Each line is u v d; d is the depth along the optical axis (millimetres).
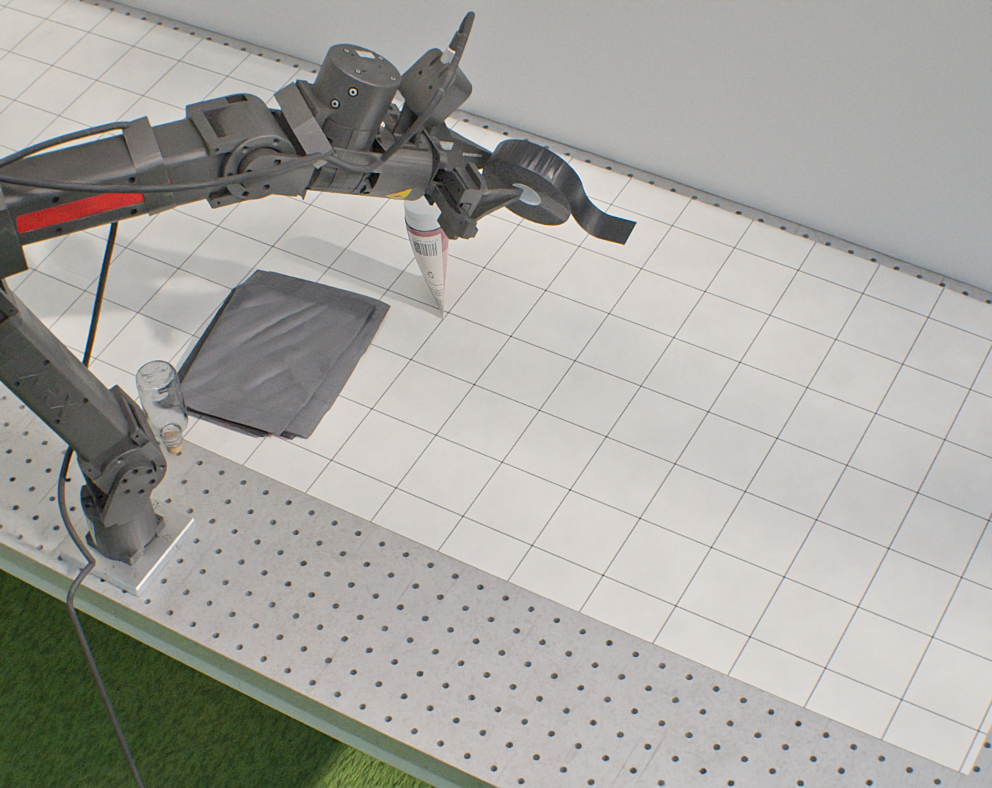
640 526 1666
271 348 1811
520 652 1584
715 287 1858
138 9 2219
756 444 1722
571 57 1915
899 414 1739
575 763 1509
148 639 1685
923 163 1771
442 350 1817
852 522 1658
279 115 1459
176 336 1846
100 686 1723
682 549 1647
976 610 1588
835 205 1870
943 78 1686
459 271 1888
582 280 1872
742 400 1758
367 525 1681
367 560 1655
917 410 1741
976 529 1645
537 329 1830
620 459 1717
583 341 1817
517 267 1888
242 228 1945
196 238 1939
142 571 1641
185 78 2120
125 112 2085
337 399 1781
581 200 1572
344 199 1967
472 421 1755
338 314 1837
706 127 1887
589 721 1535
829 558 1633
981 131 1706
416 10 1982
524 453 1727
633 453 1721
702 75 1840
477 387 1783
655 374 1785
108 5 2229
